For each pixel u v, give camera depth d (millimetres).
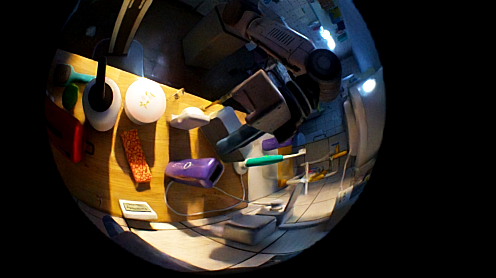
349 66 2944
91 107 171
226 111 397
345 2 953
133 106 274
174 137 379
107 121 195
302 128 2541
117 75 315
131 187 255
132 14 566
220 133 396
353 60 2769
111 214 176
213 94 1716
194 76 1612
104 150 243
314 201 304
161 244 137
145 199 264
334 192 283
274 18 2543
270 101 136
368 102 266
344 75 3131
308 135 2246
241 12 336
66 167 131
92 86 178
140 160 286
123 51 830
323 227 98
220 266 78
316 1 1758
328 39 2667
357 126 320
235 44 1367
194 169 244
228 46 1381
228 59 2139
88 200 144
